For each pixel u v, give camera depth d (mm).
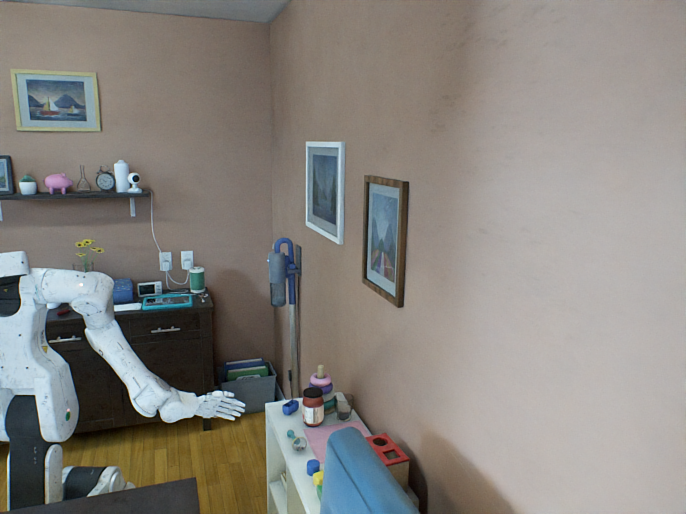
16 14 2653
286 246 3006
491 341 1135
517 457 1070
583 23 839
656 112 724
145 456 2817
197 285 3123
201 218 3194
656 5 713
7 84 2706
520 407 1052
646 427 769
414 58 1396
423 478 1490
